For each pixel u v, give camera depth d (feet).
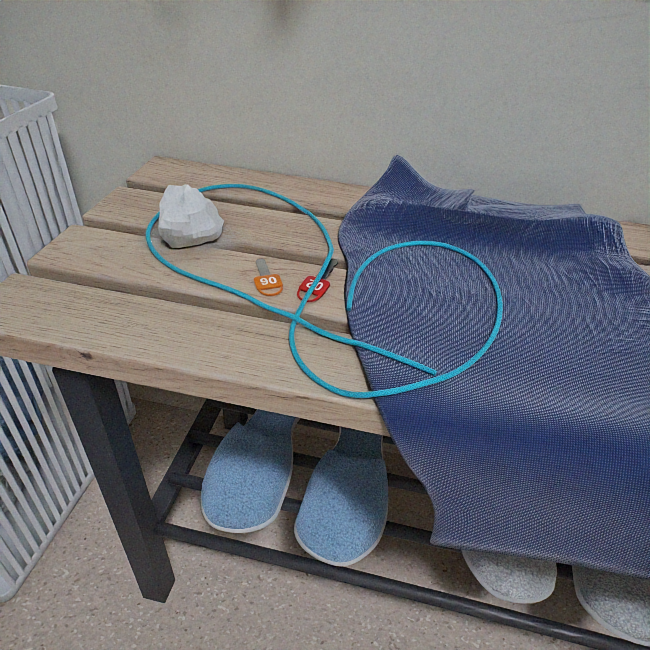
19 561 2.353
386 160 1.944
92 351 1.272
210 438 2.309
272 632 2.186
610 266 1.547
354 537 1.854
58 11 1.884
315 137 1.951
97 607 2.234
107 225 1.739
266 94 1.895
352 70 1.780
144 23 1.841
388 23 1.671
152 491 2.645
